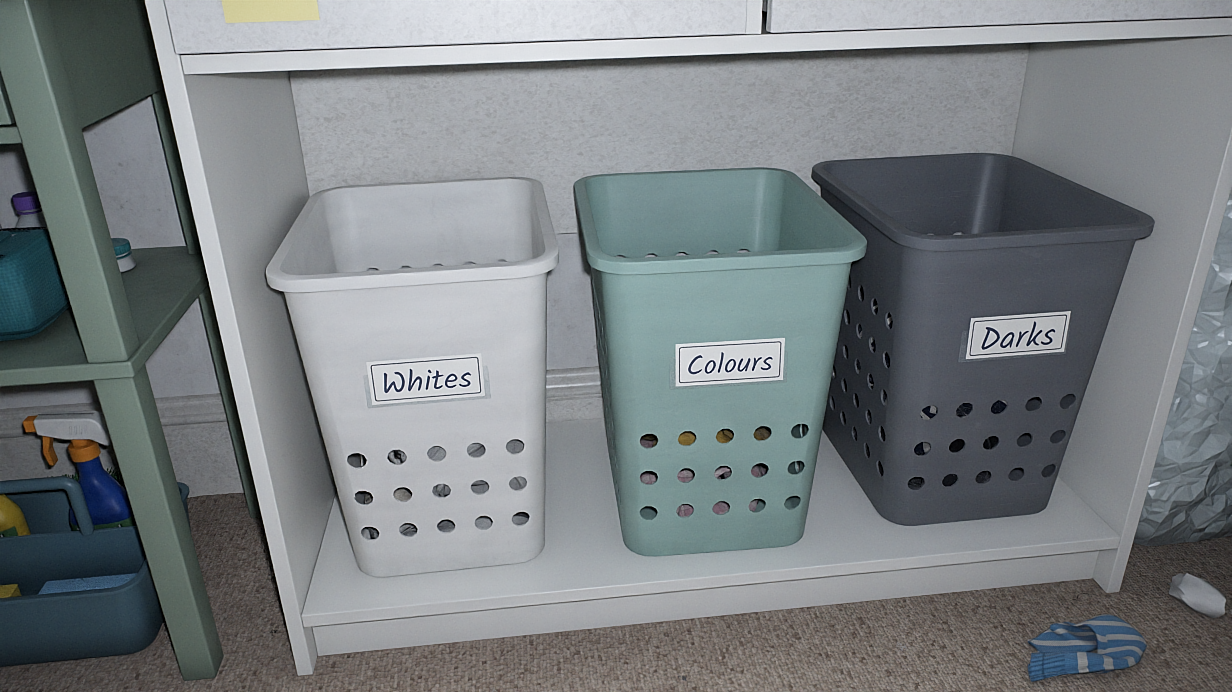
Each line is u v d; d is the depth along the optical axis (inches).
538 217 41.64
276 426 38.86
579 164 49.10
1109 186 43.55
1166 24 33.89
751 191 49.07
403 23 29.99
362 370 37.46
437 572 43.11
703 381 38.92
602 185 48.16
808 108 49.29
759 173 48.71
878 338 43.48
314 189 47.98
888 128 50.31
